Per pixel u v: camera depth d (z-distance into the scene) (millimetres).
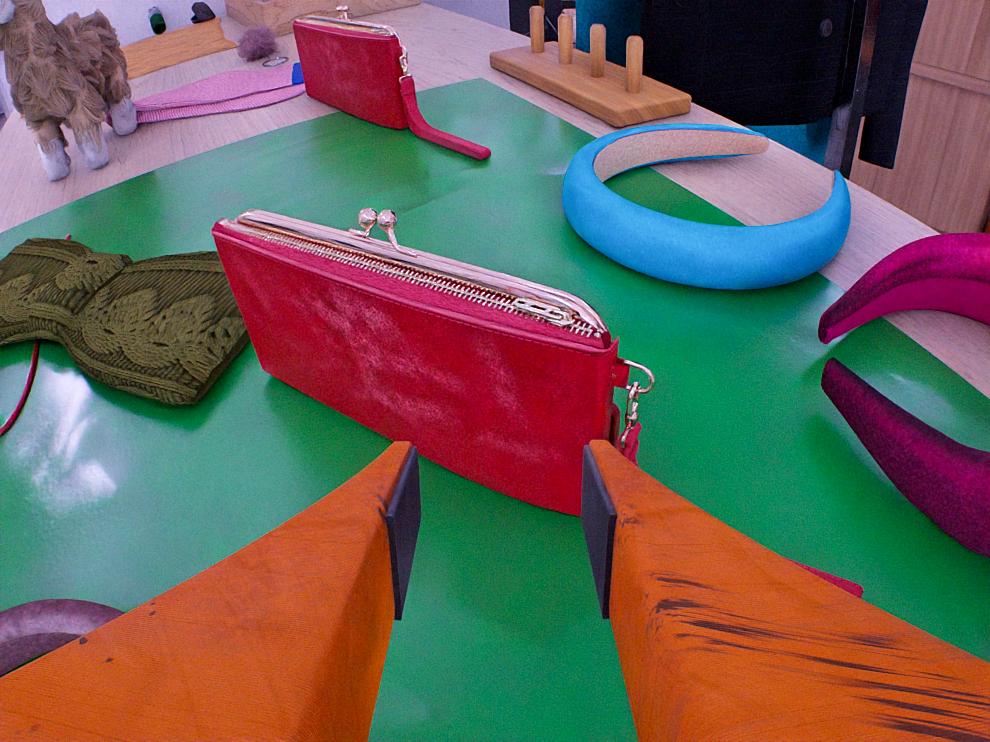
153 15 931
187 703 53
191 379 254
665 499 100
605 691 165
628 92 461
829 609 67
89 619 163
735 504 208
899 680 53
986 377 243
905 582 178
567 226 344
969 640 160
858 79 610
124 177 457
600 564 106
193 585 74
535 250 327
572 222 327
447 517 212
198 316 277
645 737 71
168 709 52
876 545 190
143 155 488
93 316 287
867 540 192
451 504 216
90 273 300
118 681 55
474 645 178
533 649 176
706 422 236
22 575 195
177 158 471
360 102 470
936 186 1640
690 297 292
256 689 56
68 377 277
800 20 611
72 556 202
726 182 378
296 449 237
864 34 574
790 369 254
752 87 644
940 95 1483
